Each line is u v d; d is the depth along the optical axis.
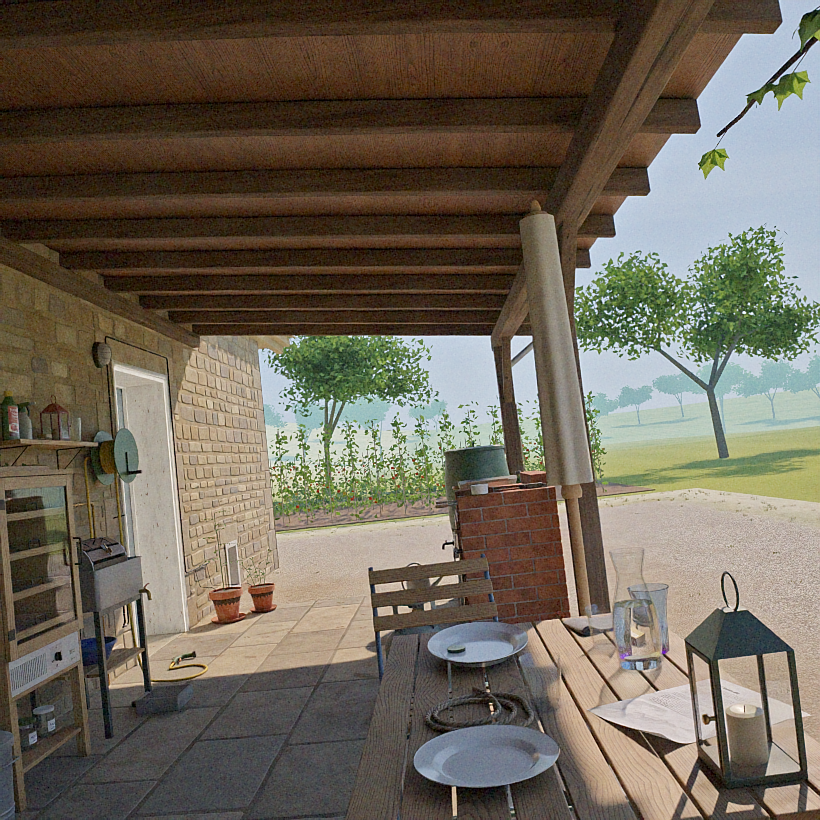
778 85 1.472
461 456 5.707
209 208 3.574
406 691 1.454
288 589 7.317
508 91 2.395
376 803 0.978
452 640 1.775
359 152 2.902
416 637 1.893
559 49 2.134
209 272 4.846
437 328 6.666
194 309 5.575
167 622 5.725
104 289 4.800
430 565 2.485
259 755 3.003
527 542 3.569
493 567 3.568
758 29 1.822
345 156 2.942
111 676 4.410
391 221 3.654
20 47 1.928
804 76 1.471
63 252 4.352
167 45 2.120
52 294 4.234
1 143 2.544
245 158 2.963
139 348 5.418
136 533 5.776
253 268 4.335
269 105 2.463
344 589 6.967
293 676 4.148
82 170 3.076
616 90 1.879
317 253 4.281
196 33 1.881
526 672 1.489
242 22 1.850
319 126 2.448
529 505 3.582
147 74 2.286
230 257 4.304
